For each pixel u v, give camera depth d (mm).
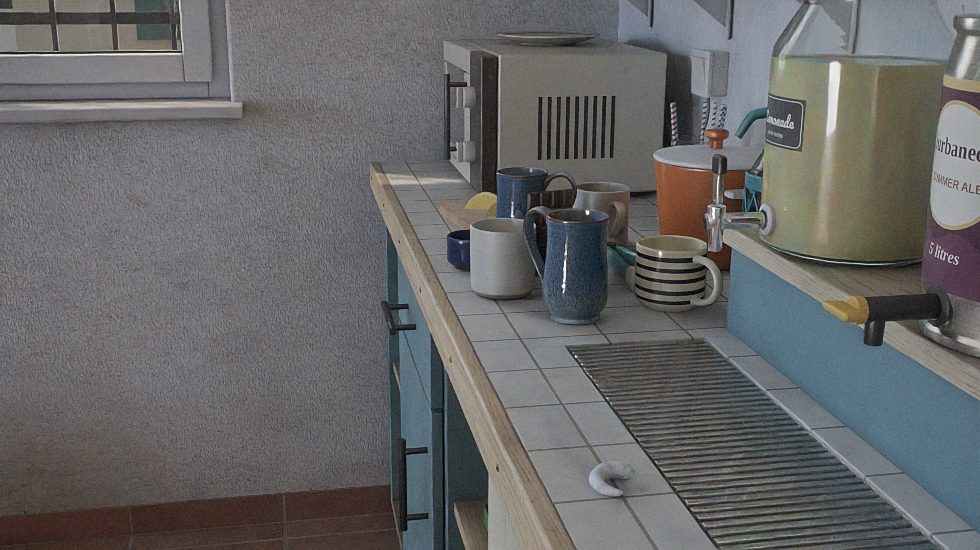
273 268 2502
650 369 1175
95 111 2280
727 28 1864
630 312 1365
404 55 2429
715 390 1116
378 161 2481
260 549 2551
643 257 1356
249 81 2381
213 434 2581
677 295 1346
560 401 1082
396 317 2489
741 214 1102
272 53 2374
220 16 2414
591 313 1307
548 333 1284
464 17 2432
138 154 2378
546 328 1302
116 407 2519
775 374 1158
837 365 1036
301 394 2596
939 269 834
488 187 1974
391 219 1944
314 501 2671
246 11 2341
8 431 2486
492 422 1030
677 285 1342
